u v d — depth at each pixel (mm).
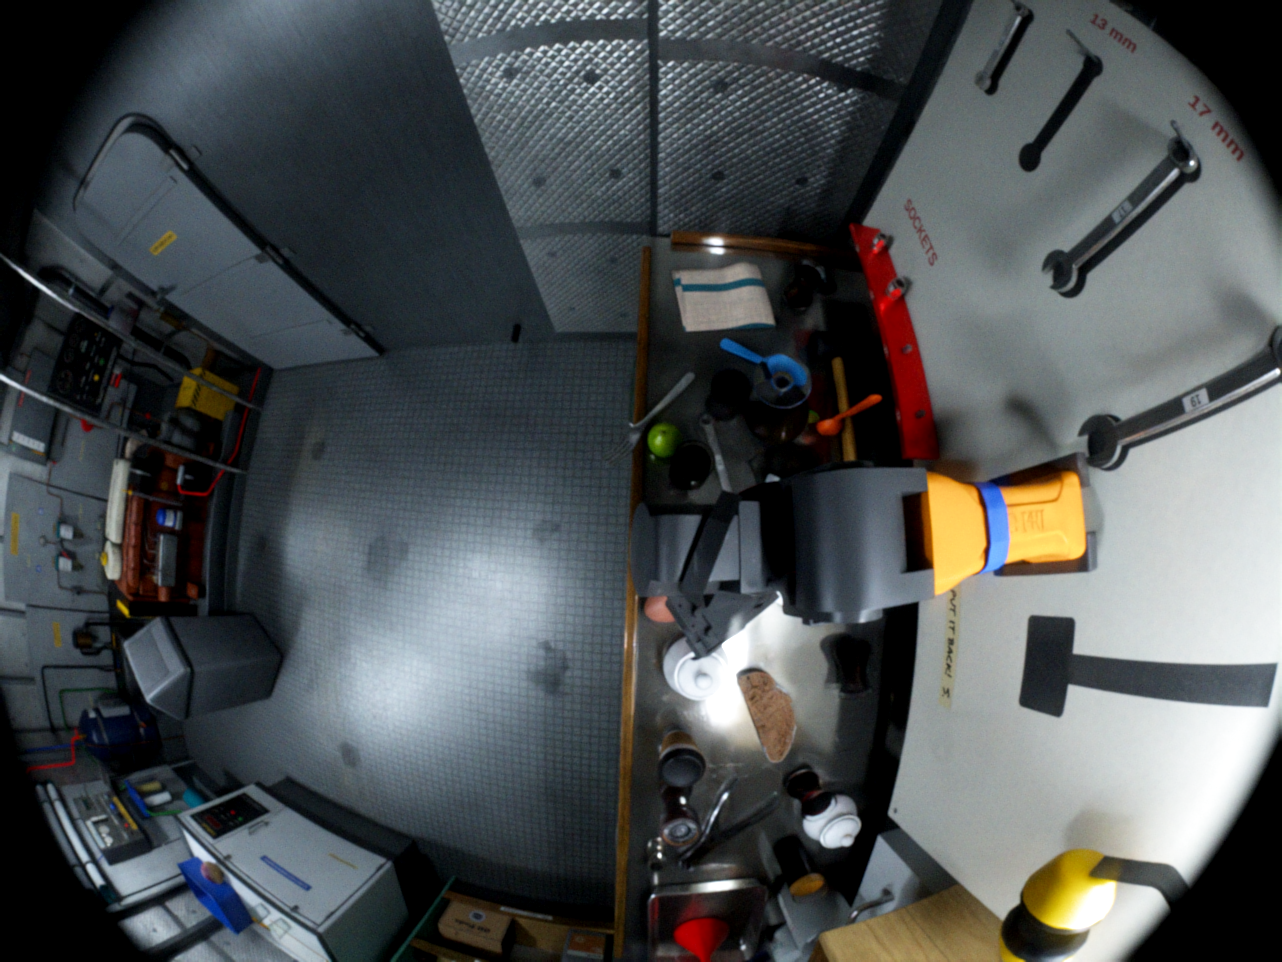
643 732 541
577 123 694
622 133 725
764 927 404
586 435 1604
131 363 765
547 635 1420
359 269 1135
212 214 613
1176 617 82
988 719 269
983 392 353
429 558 1499
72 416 777
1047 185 185
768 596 349
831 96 552
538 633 1423
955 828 237
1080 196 150
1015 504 167
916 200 421
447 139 698
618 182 881
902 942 139
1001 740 237
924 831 285
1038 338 256
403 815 1191
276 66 318
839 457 637
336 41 338
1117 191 105
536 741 1313
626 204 958
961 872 184
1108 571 166
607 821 1213
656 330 703
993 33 134
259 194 665
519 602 1453
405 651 1404
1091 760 114
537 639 1417
